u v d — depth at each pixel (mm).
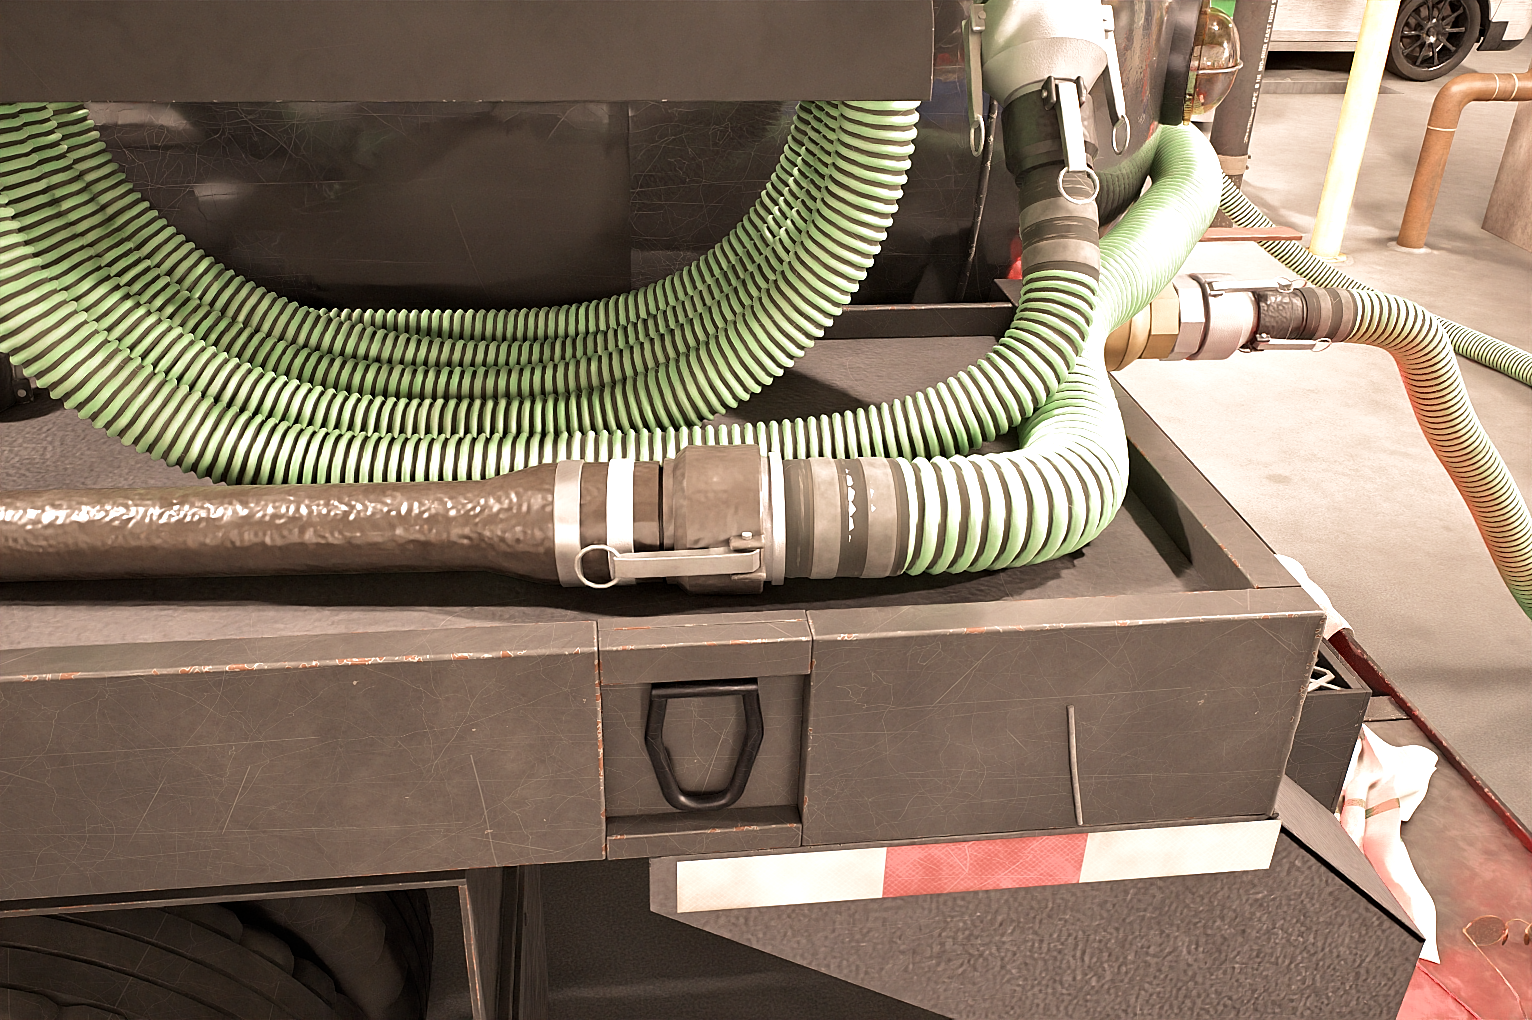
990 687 900
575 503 915
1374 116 7803
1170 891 1019
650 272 1460
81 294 1028
